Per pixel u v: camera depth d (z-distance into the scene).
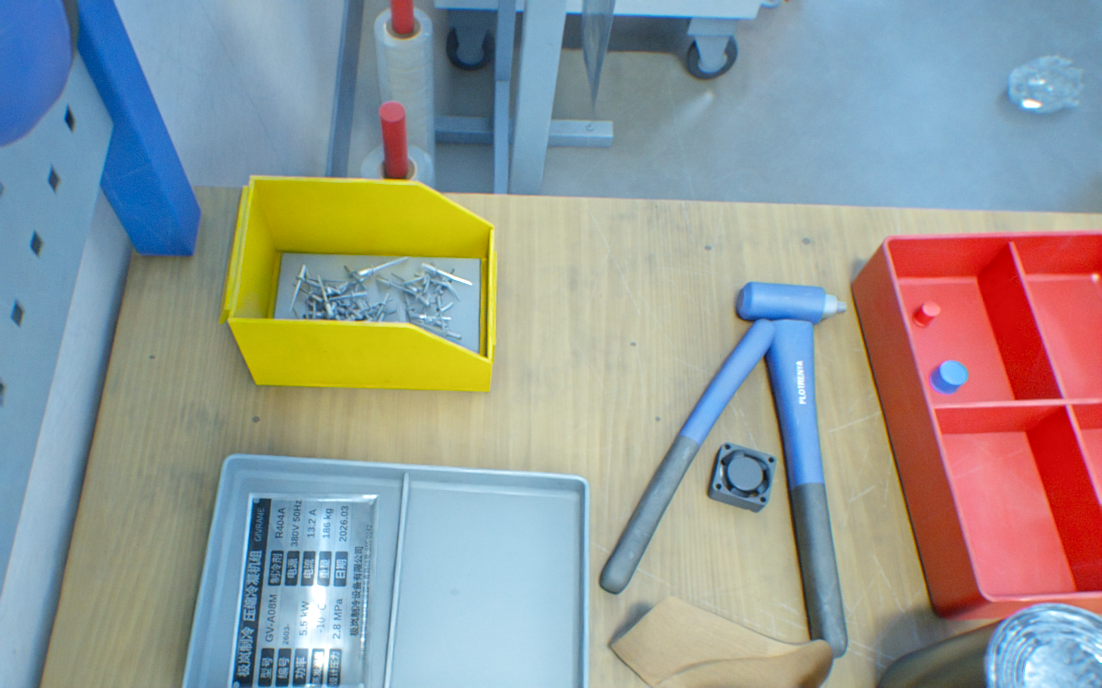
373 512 0.507
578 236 0.593
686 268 0.584
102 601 0.488
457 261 0.570
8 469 0.370
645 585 0.498
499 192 1.421
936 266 0.567
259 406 0.538
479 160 1.638
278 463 0.502
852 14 1.808
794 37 1.779
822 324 0.569
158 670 0.474
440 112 1.682
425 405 0.540
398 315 0.543
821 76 1.739
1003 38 1.790
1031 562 0.504
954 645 0.413
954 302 0.573
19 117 0.247
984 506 0.517
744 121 1.688
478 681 0.471
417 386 0.540
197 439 0.528
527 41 0.638
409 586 0.491
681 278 0.581
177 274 0.574
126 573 0.495
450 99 1.696
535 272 0.581
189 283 0.572
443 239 0.562
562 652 0.478
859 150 1.666
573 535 0.505
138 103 0.474
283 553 0.496
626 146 1.658
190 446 0.526
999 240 0.543
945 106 1.714
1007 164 1.659
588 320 0.567
